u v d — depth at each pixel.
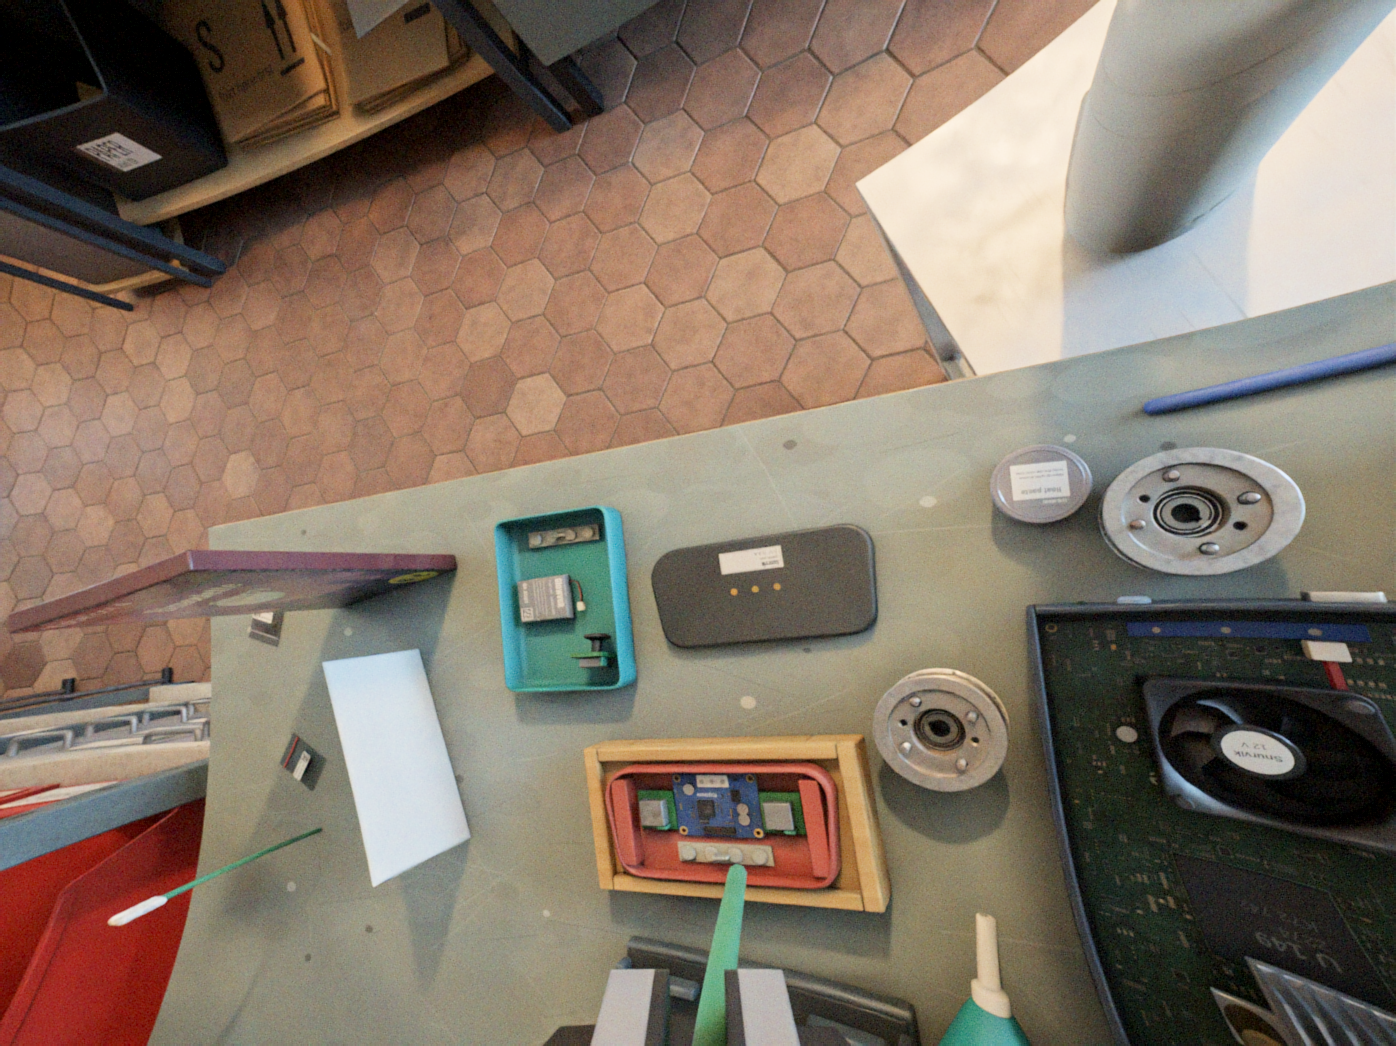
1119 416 0.357
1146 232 0.497
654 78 1.563
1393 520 0.319
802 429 0.429
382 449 1.871
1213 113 0.390
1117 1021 0.317
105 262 2.184
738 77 1.473
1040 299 0.548
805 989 0.394
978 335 0.566
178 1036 0.626
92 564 2.406
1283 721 0.304
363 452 1.902
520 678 0.502
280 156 1.802
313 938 0.583
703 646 0.442
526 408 1.668
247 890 0.621
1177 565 0.320
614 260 1.582
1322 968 0.317
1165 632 0.331
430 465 1.793
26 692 2.458
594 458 0.495
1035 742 0.365
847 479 0.415
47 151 1.886
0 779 0.951
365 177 1.955
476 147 1.783
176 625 2.213
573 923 0.480
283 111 1.725
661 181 1.543
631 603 0.475
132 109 1.744
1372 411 0.324
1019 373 0.378
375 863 0.453
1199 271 0.508
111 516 2.386
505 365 1.705
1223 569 0.314
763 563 0.425
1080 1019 0.356
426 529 0.561
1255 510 0.313
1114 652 0.342
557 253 1.654
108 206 2.111
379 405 1.885
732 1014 0.073
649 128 1.561
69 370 2.500
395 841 0.469
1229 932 0.324
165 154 1.851
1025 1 1.251
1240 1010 0.314
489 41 1.417
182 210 1.976
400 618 0.567
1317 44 0.373
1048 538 0.368
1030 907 0.363
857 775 0.378
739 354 1.435
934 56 1.304
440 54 1.535
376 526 0.585
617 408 1.556
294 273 2.068
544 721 0.500
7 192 1.973
